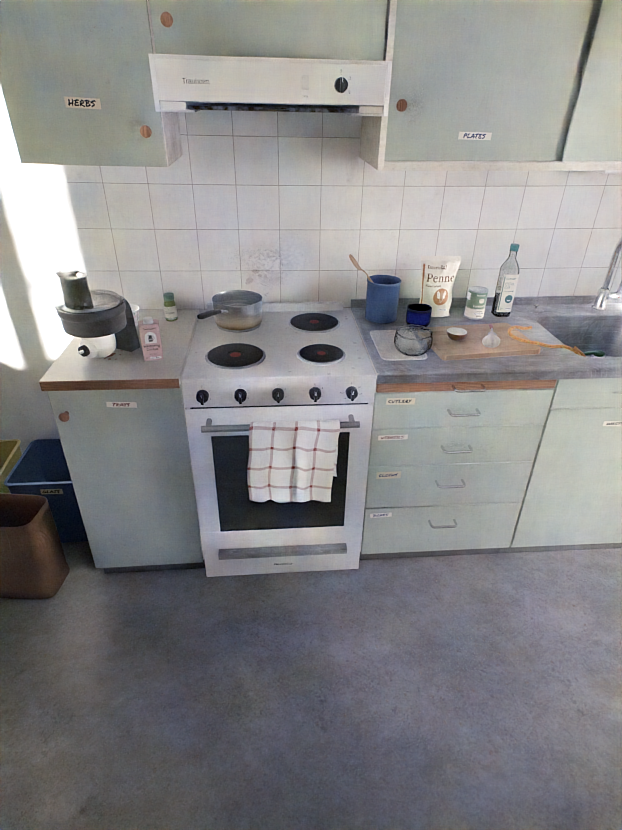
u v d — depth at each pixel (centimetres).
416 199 194.7
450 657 181.7
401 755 155.0
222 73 132.3
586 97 152.6
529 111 154.4
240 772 150.5
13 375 217.9
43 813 142.0
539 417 180.1
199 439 169.2
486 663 180.2
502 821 142.1
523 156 160.4
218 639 185.9
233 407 166.1
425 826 140.7
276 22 137.0
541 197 198.3
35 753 154.2
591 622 195.2
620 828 141.8
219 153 181.7
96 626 189.7
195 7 134.2
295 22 137.3
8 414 226.9
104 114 144.1
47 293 201.9
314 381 162.5
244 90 134.5
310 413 167.6
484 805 145.0
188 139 178.8
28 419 228.9
